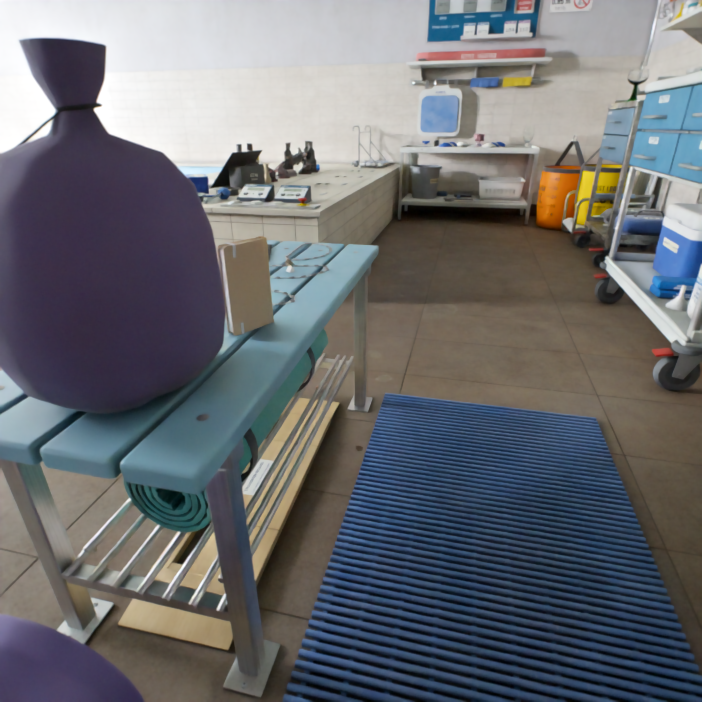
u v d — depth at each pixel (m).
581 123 3.848
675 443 1.221
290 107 4.317
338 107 4.223
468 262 2.821
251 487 1.053
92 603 0.784
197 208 0.542
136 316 0.473
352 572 0.867
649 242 2.562
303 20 3.999
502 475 1.098
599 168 2.944
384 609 0.794
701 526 0.970
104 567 0.716
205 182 2.496
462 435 1.236
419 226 3.817
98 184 0.432
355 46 3.991
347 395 1.444
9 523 0.985
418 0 3.753
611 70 3.654
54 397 0.494
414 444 1.202
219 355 0.667
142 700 0.508
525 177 4.076
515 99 3.883
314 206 2.055
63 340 0.440
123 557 0.906
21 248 0.409
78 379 0.464
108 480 1.103
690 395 1.435
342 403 1.402
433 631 0.760
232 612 0.647
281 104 4.324
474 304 2.165
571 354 1.693
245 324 0.734
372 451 1.179
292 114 4.339
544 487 1.064
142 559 0.902
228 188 2.455
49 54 0.429
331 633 0.770
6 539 0.947
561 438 1.225
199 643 0.752
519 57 3.629
